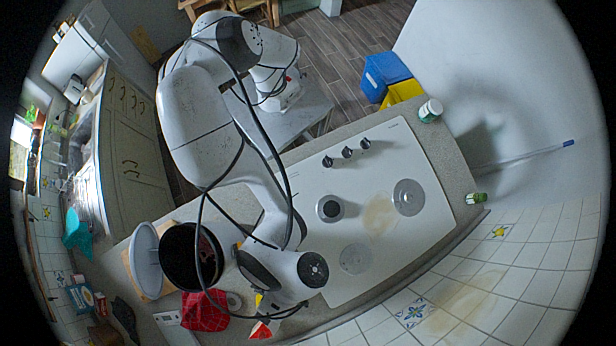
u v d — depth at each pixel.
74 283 0.422
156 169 1.313
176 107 0.215
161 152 1.579
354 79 1.782
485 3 0.472
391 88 1.339
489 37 0.609
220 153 0.258
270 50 0.483
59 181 0.524
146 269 0.325
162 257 0.368
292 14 1.949
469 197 0.656
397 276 0.624
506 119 0.781
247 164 0.311
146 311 0.541
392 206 0.665
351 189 0.670
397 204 0.664
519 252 0.314
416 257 0.634
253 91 0.889
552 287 0.122
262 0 1.432
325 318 0.589
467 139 1.176
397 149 0.704
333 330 0.531
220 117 0.254
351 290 0.607
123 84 1.051
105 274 0.547
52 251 0.337
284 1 1.690
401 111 0.741
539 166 0.551
